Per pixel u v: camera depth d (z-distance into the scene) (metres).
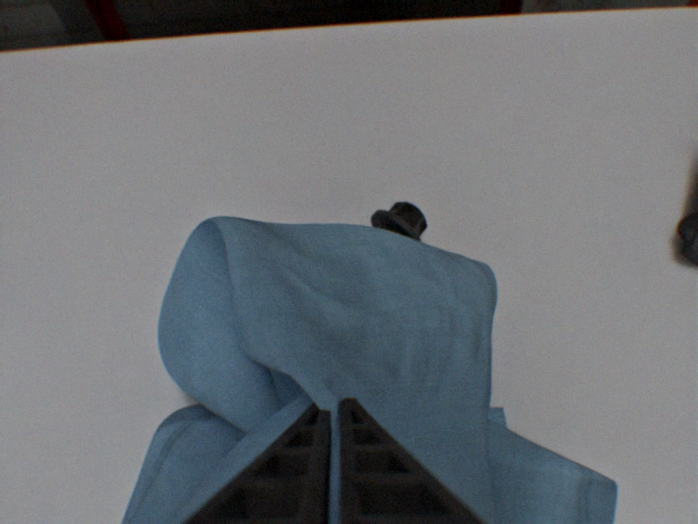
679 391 0.193
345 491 0.070
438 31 0.328
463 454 0.165
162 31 1.137
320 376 0.122
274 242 0.158
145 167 0.285
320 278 0.160
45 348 0.229
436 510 0.068
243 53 0.334
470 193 0.254
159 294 0.239
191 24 1.122
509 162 0.263
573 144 0.265
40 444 0.205
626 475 0.180
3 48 1.171
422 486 0.073
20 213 0.276
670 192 0.243
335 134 0.285
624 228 0.235
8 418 0.213
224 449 0.170
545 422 0.192
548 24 0.322
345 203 0.258
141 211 0.268
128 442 0.203
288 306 0.137
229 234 0.149
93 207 0.273
